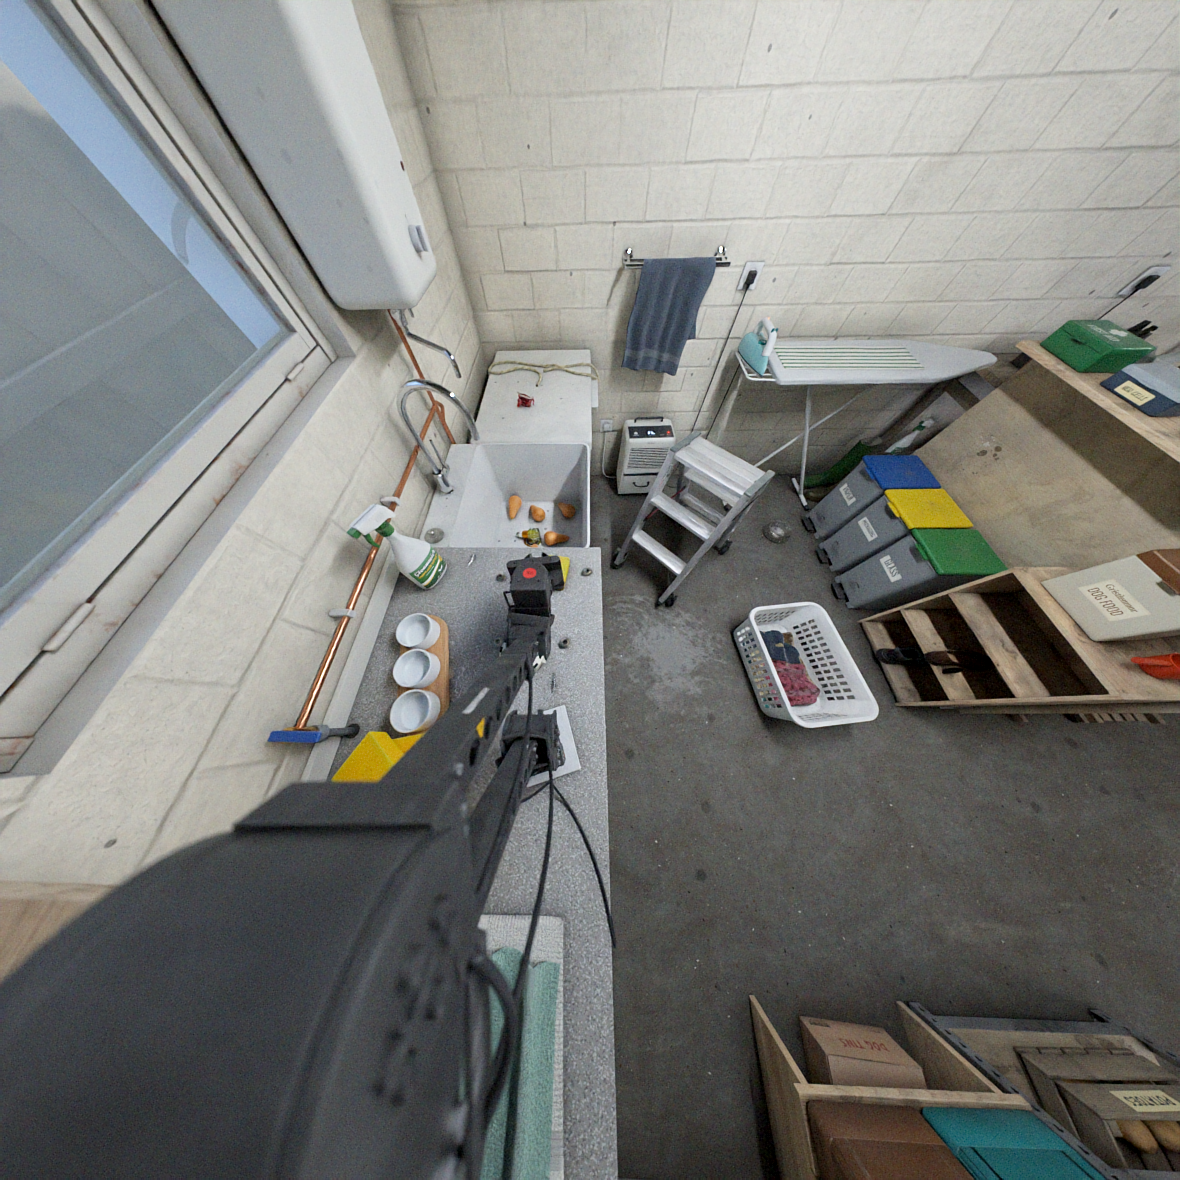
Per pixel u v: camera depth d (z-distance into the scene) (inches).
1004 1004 38.64
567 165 38.26
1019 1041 35.08
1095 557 40.19
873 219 42.01
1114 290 48.51
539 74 32.85
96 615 13.10
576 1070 15.79
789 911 43.15
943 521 52.48
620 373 61.44
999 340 55.11
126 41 13.73
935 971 40.11
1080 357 39.10
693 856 46.27
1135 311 50.93
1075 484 41.86
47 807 10.98
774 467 83.88
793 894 43.99
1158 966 39.91
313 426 21.67
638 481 77.32
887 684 57.83
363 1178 2.19
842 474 79.00
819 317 52.36
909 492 55.93
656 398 66.17
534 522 51.62
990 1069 31.44
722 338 55.49
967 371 49.09
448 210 41.84
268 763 18.71
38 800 10.80
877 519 58.63
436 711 23.35
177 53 14.35
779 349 52.77
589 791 21.67
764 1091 35.84
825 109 34.48
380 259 20.51
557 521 51.62
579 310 51.97
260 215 18.50
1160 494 35.68
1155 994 38.77
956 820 47.70
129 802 12.97
